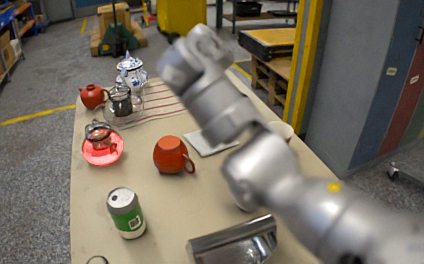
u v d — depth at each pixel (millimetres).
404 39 1153
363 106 1382
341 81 1504
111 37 3416
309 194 213
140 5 6134
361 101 1388
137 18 5328
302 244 212
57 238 1316
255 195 257
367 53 1265
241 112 269
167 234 572
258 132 289
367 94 1335
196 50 275
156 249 540
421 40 1148
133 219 516
